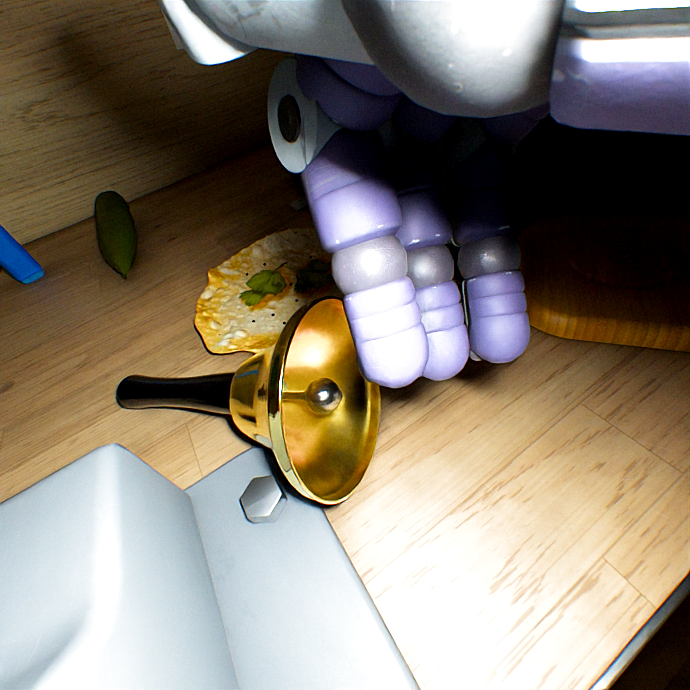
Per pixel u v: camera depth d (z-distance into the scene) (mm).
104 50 393
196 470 176
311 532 132
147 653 76
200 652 94
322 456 154
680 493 130
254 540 134
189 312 271
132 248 338
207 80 455
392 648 106
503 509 137
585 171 274
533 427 157
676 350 167
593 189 248
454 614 119
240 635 115
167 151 473
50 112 397
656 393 156
